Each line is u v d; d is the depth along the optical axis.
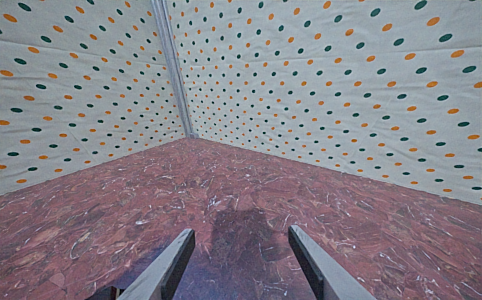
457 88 0.300
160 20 0.511
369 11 0.301
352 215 0.341
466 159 0.351
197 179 0.459
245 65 0.487
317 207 0.361
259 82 0.495
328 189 0.429
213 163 0.559
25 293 0.201
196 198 0.380
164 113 0.682
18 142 0.368
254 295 0.204
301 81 0.432
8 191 0.381
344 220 0.327
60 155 0.439
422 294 0.210
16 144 0.366
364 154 0.457
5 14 0.299
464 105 0.307
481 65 0.272
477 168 0.350
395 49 0.312
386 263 0.247
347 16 0.319
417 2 0.269
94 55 0.425
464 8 0.250
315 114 0.463
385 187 0.444
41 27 0.338
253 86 0.514
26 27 0.323
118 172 0.485
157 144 0.709
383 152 0.428
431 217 0.341
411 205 0.376
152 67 0.568
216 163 0.559
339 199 0.390
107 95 0.483
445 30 0.270
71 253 0.249
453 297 0.208
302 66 0.410
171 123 0.734
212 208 0.350
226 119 0.663
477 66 0.275
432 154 0.377
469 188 0.377
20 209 0.333
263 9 0.384
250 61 0.472
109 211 0.334
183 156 0.609
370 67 0.345
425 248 0.273
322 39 0.359
